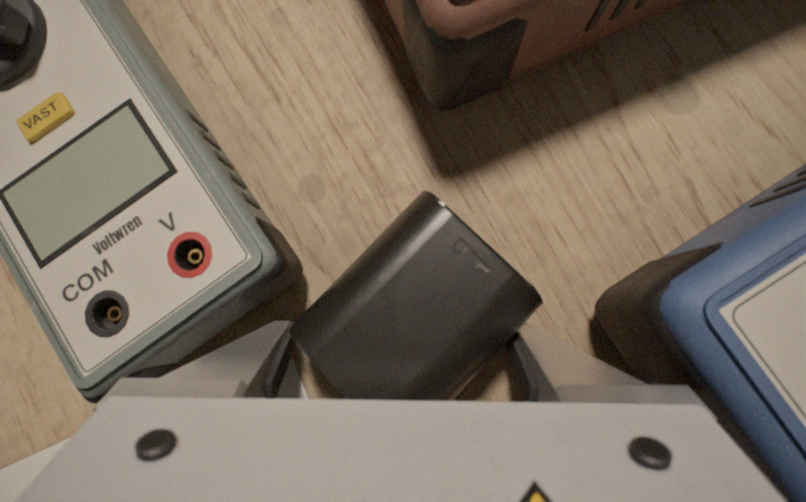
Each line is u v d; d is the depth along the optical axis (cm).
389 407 9.0
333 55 18.2
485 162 17.2
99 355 13.8
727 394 10.7
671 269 11.9
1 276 18.0
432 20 12.6
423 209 14.0
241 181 15.9
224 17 18.8
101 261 14.2
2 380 17.5
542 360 12.8
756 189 16.4
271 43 18.5
